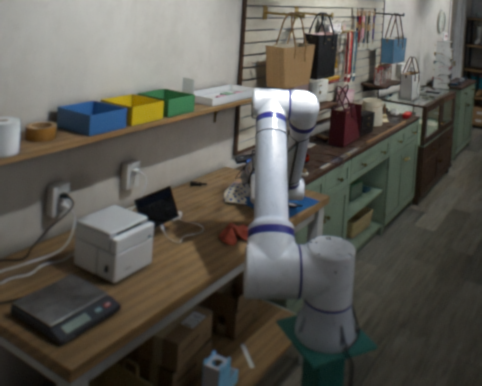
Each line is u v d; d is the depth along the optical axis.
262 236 1.681
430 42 6.768
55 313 1.582
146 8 2.495
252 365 2.372
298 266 1.627
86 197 2.272
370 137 4.132
